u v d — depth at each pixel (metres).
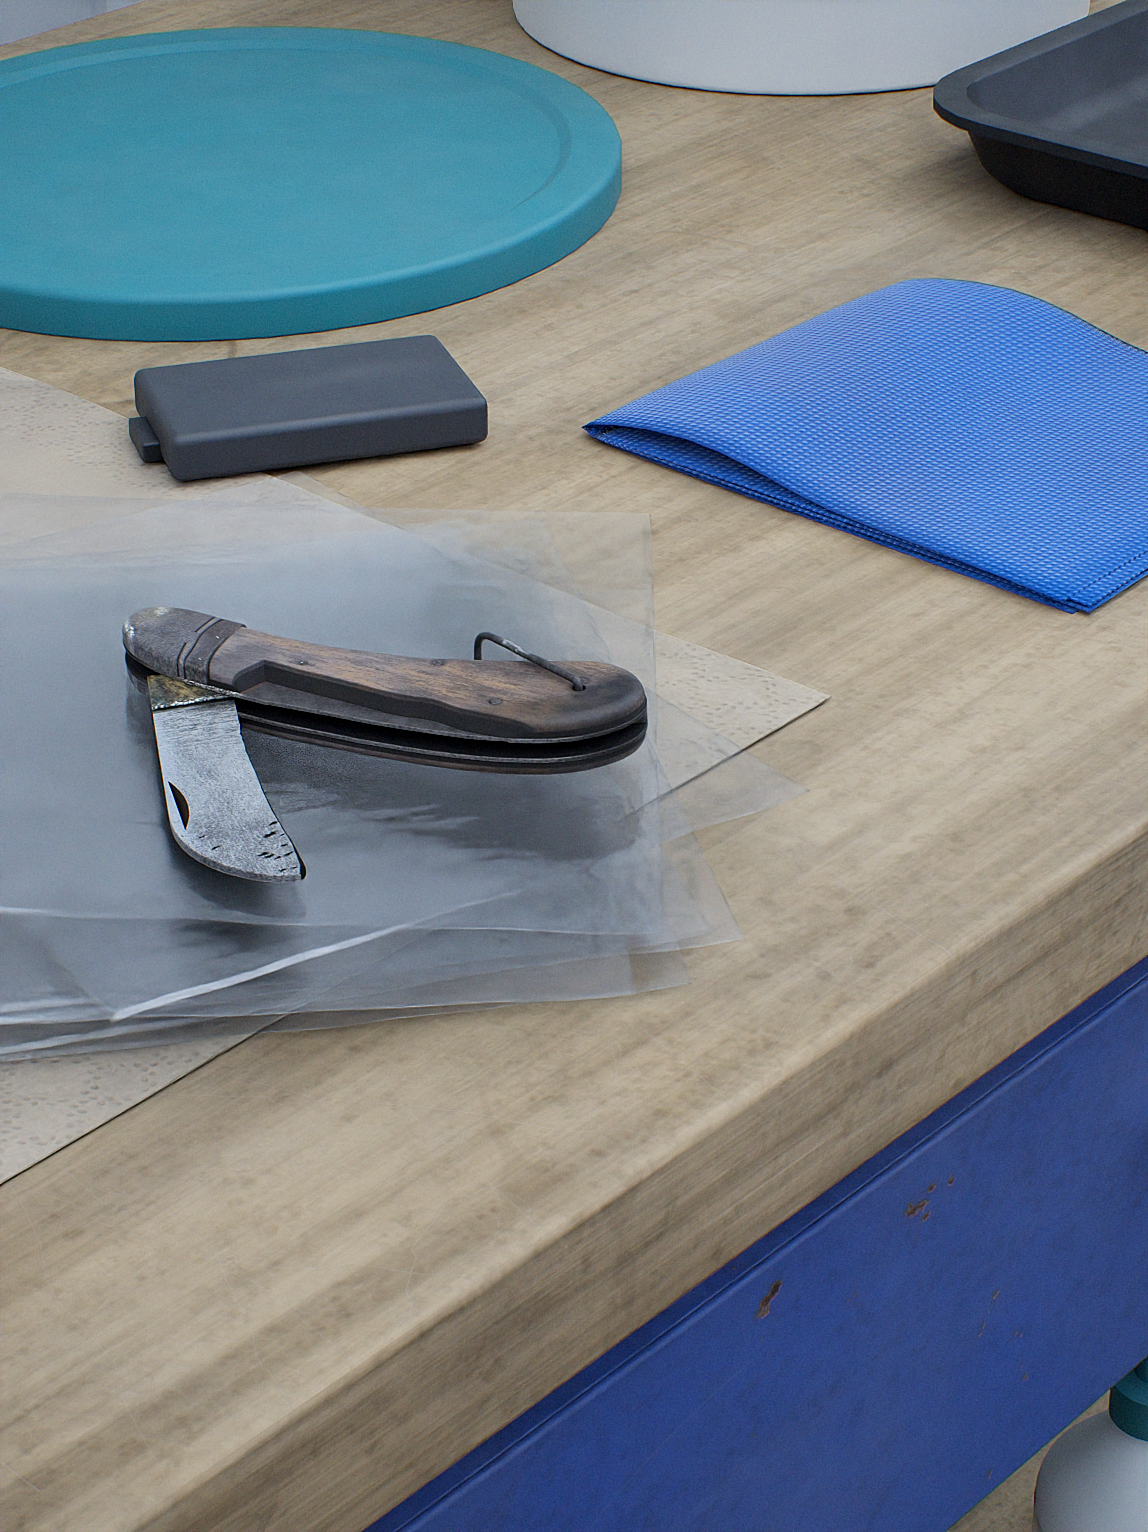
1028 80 1.137
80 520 0.900
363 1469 0.610
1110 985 0.851
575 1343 0.650
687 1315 0.741
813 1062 0.682
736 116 1.180
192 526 0.896
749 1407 0.770
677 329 1.012
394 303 1.020
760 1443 0.780
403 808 0.765
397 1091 0.671
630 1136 0.657
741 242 1.074
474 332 1.013
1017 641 0.834
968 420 0.933
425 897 0.732
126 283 1.012
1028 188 1.094
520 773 0.722
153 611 0.763
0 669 0.827
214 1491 0.579
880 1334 0.806
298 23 1.282
